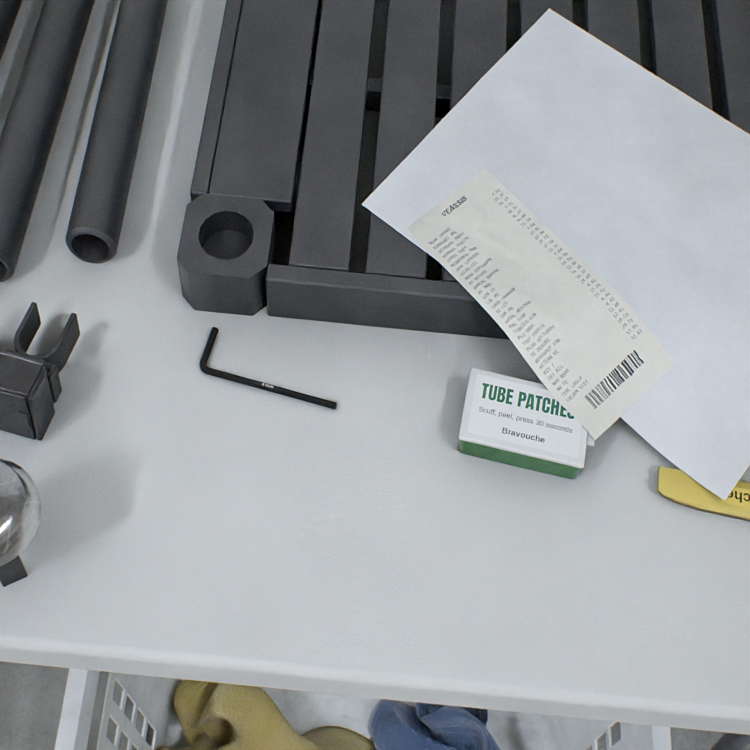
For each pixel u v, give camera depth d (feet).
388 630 2.061
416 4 2.693
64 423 2.236
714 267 2.345
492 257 2.332
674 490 2.208
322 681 2.035
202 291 2.328
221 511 2.160
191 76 2.707
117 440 2.223
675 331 2.277
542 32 2.664
